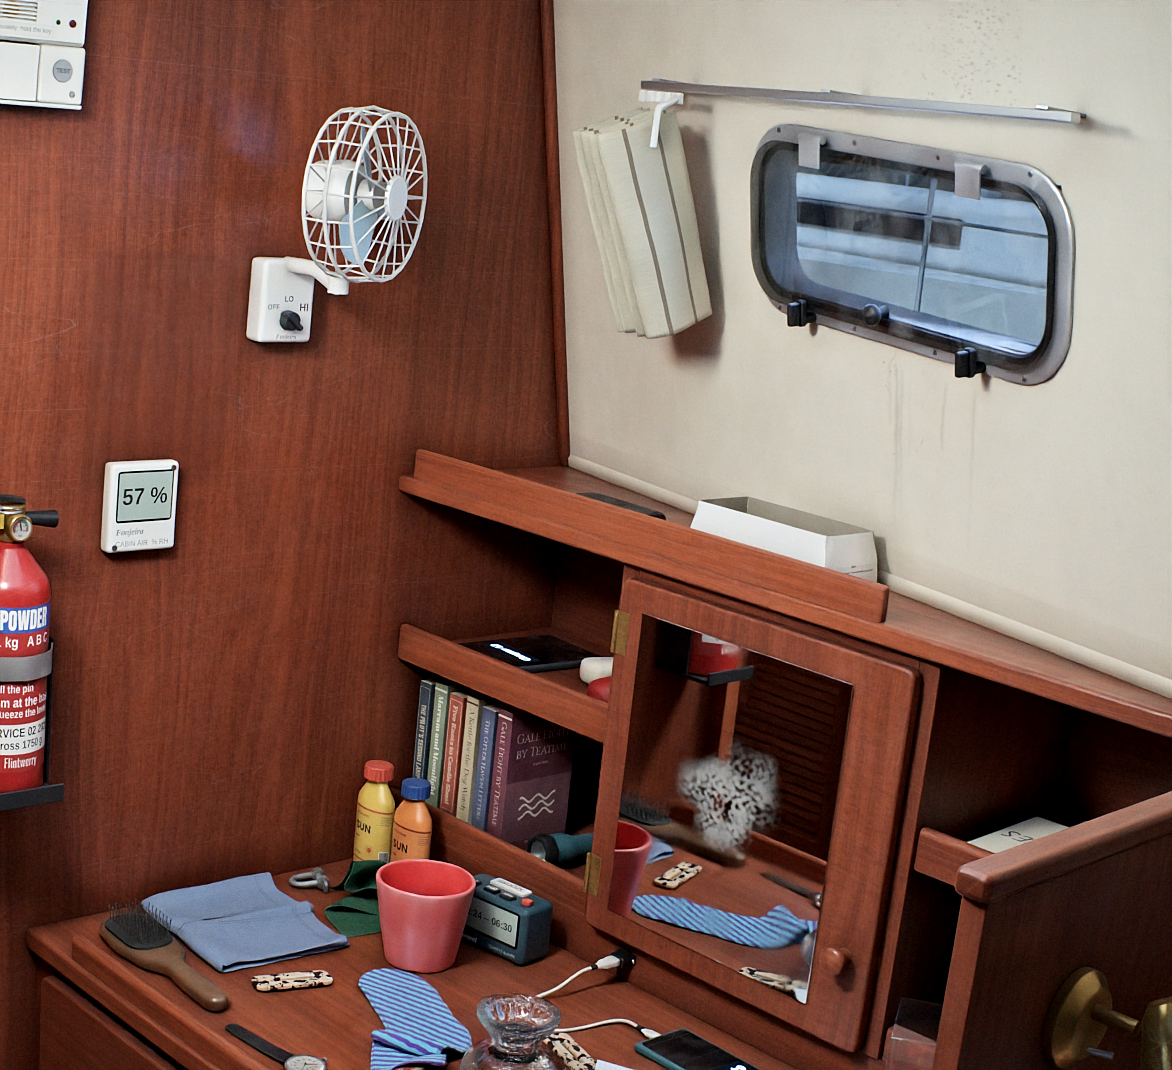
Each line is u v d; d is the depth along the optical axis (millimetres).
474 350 2329
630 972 2096
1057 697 1670
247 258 2067
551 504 2112
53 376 1930
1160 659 1647
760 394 2084
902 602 1907
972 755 1851
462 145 2245
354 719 2320
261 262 2056
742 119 2009
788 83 1930
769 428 2082
